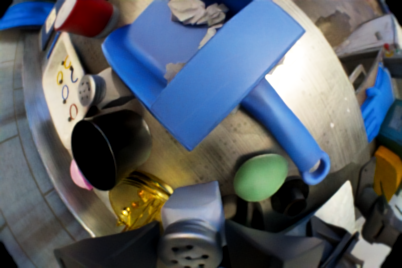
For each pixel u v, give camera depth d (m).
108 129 0.171
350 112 0.173
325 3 0.644
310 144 0.140
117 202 0.274
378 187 0.220
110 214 0.322
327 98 0.182
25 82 0.223
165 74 0.198
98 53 0.242
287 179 0.215
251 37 0.105
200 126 0.129
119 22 0.220
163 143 0.251
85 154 0.210
